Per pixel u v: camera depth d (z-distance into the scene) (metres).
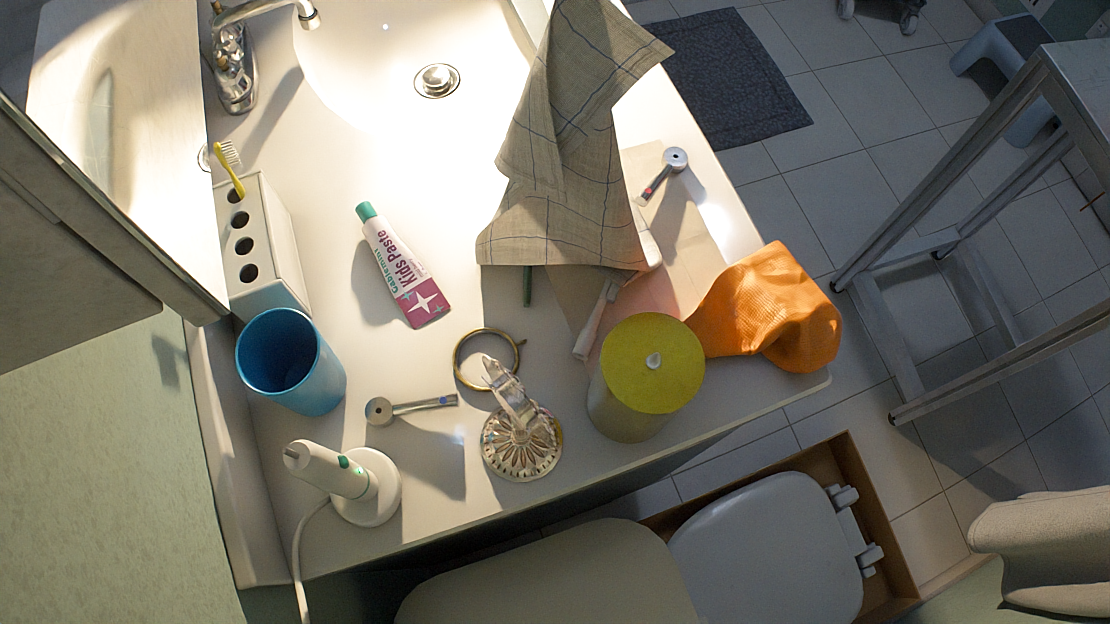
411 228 0.627
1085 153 0.737
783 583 1.195
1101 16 1.505
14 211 0.135
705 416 0.562
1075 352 1.499
